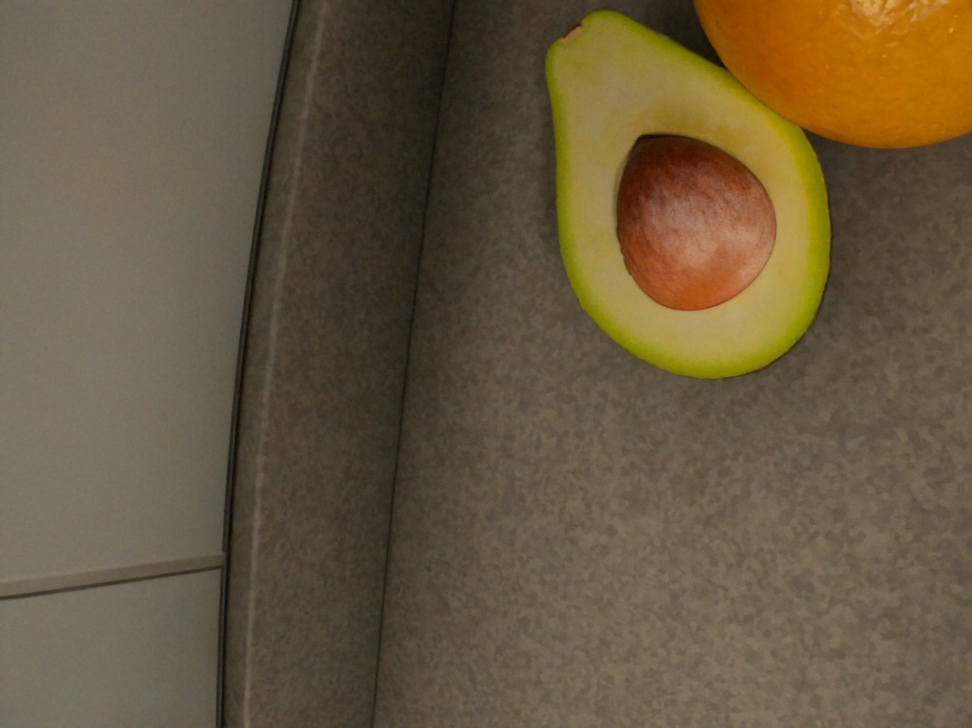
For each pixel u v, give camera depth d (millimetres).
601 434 197
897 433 151
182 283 177
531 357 212
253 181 192
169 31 163
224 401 192
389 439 236
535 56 217
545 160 213
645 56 159
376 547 235
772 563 166
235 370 195
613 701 189
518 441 213
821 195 135
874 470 153
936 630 142
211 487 191
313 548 211
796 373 166
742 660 169
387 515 239
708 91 150
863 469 155
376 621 239
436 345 234
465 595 221
